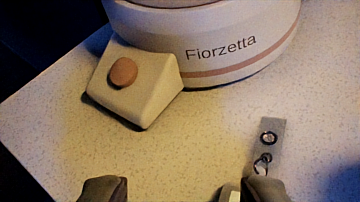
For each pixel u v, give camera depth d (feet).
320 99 0.803
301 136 0.755
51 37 4.835
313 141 0.744
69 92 0.953
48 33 4.812
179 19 0.731
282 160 0.730
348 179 0.683
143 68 0.814
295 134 0.761
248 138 0.775
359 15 0.938
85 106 0.913
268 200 0.355
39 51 5.479
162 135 0.818
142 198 0.733
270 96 0.831
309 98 0.809
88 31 3.741
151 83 0.796
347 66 0.845
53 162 0.826
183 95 0.879
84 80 0.971
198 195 0.716
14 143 0.880
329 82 0.826
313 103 0.799
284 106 0.808
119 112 0.829
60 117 0.905
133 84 0.816
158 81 0.792
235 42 0.772
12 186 4.461
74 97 0.939
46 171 0.814
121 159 0.799
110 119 0.873
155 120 0.847
